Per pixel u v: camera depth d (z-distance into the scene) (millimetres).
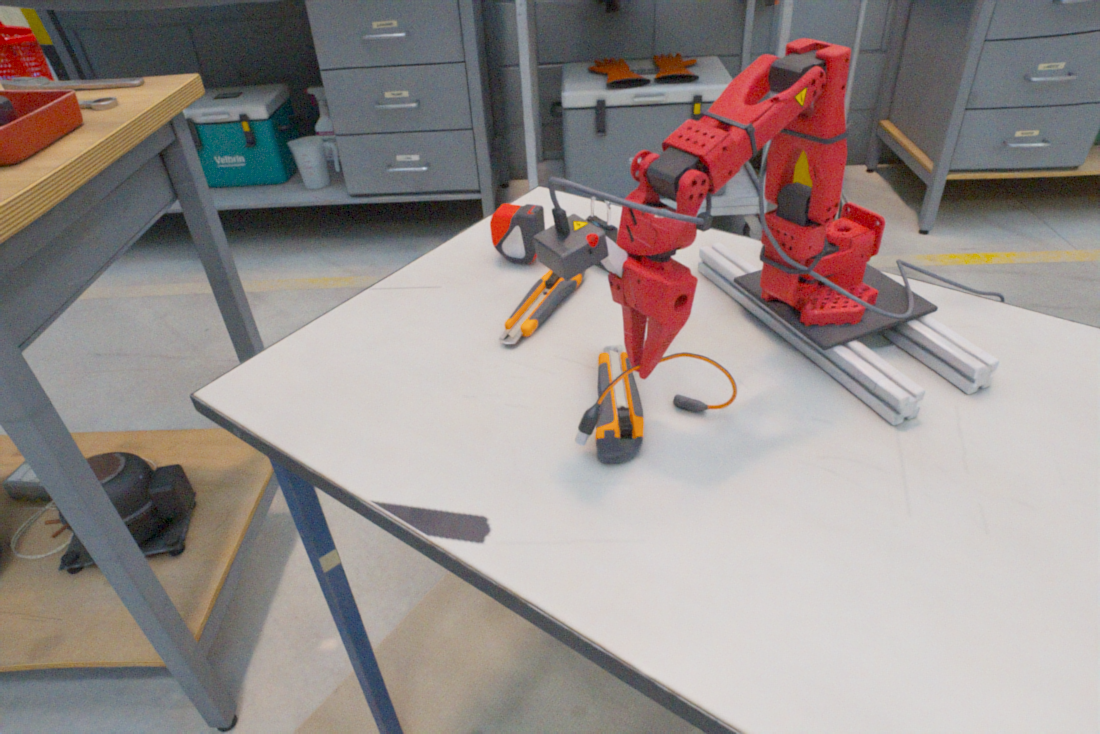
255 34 2685
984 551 519
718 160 513
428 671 1262
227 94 2476
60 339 2204
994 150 2293
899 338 717
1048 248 2367
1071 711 424
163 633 1013
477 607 1361
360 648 987
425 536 556
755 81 558
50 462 808
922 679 444
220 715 1154
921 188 2781
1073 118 2230
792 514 556
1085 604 480
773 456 607
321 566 870
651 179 534
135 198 1032
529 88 2133
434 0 2039
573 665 1258
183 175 1119
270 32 2681
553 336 766
